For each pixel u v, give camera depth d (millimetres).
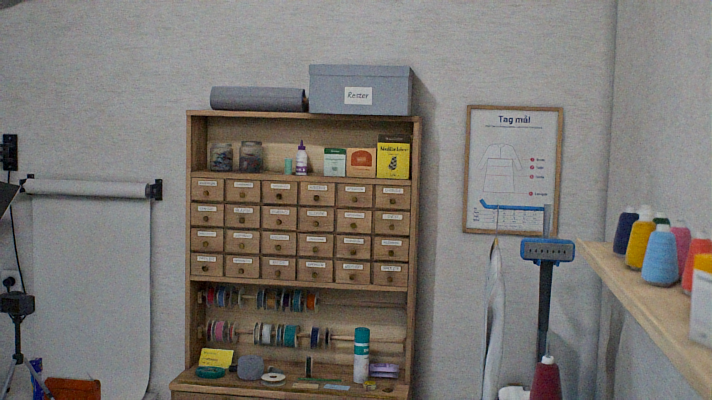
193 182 2849
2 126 3135
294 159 2978
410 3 2889
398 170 2789
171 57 3022
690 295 1436
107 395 3067
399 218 2764
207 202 2860
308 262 2819
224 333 3011
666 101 2050
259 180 2817
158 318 3123
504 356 2961
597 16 2809
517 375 2961
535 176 2881
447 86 2899
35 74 3098
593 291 2897
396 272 2784
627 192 2497
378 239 2781
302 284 2830
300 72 2963
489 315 2212
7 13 3091
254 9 2964
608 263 1742
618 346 2534
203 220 2835
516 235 2915
